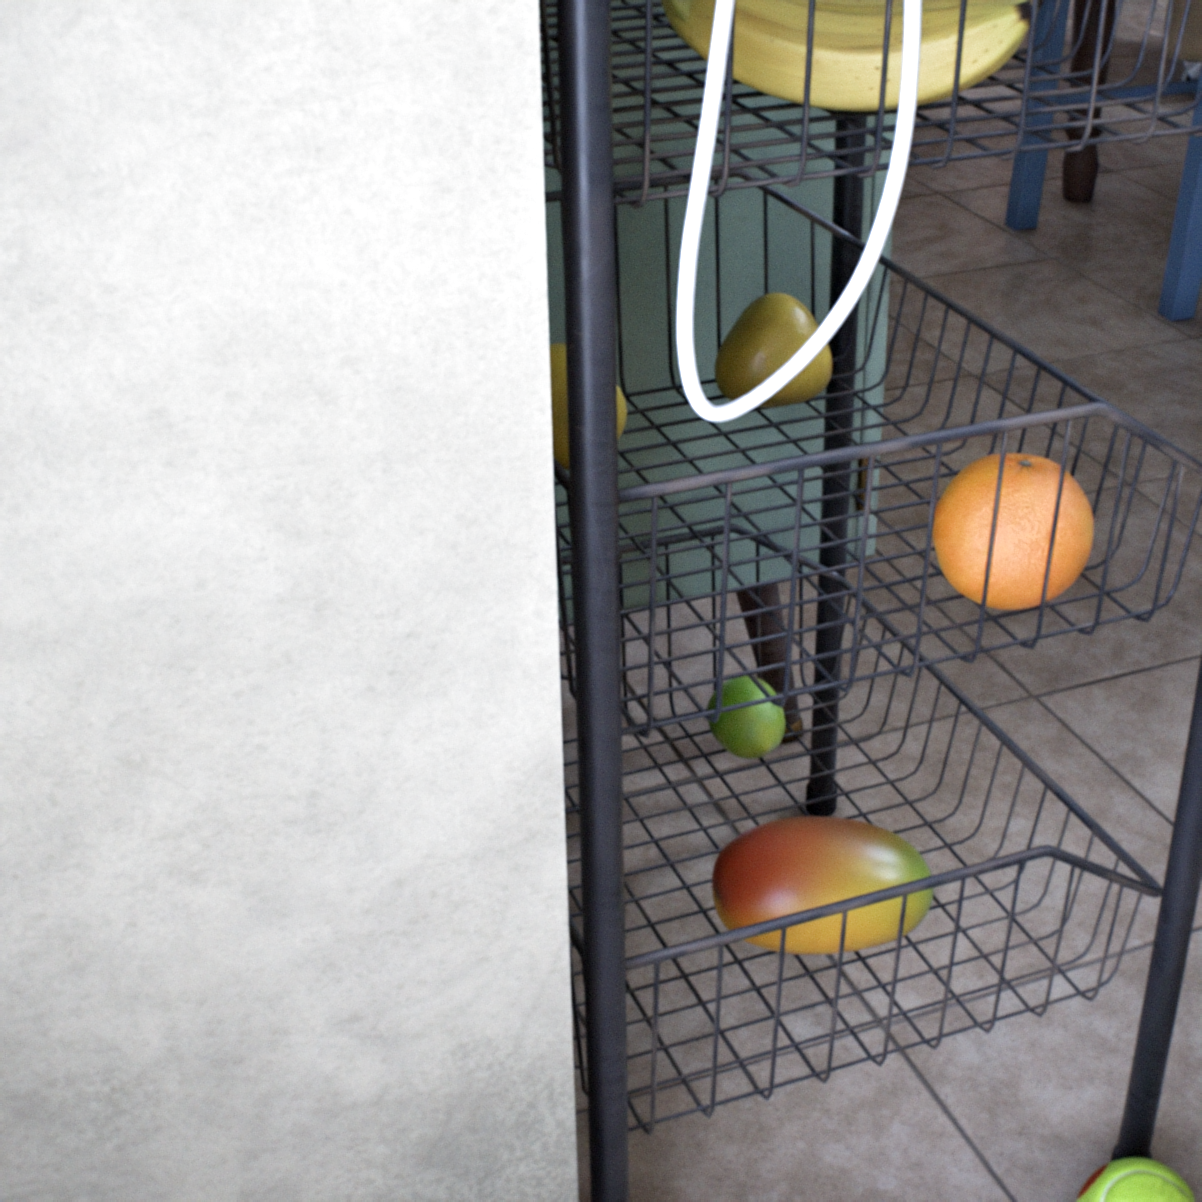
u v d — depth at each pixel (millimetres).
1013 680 1566
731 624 1650
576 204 677
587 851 816
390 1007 790
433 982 792
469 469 688
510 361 675
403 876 761
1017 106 3109
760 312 1108
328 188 622
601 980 849
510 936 795
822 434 1103
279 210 619
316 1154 812
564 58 653
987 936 1279
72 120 581
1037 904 1098
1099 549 1757
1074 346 2191
